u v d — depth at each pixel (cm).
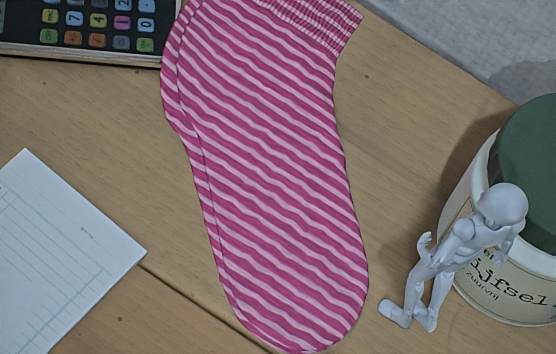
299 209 65.8
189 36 68.1
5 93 65.9
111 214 64.2
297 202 65.9
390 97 70.3
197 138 66.6
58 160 64.9
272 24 70.3
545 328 66.1
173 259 63.8
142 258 63.5
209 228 64.7
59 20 67.2
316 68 69.6
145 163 65.7
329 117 68.5
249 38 69.6
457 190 64.5
